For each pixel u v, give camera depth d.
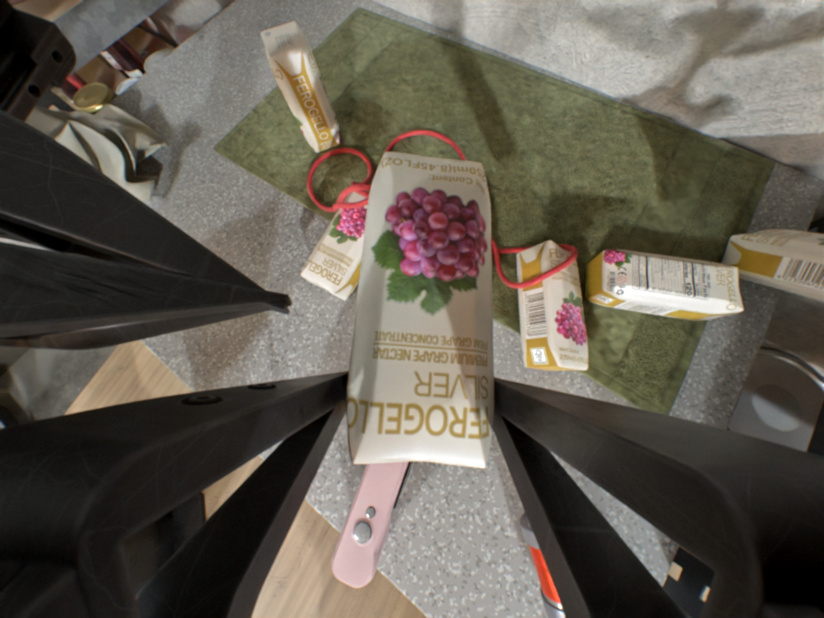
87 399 0.457
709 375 0.243
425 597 0.211
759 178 0.290
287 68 0.247
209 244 0.314
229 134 0.355
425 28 0.396
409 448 0.076
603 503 0.221
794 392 0.369
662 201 0.289
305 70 0.253
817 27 0.226
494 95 0.346
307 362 0.268
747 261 0.240
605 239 0.281
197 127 0.368
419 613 0.351
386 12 0.411
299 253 0.303
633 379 0.242
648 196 0.292
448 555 0.218
